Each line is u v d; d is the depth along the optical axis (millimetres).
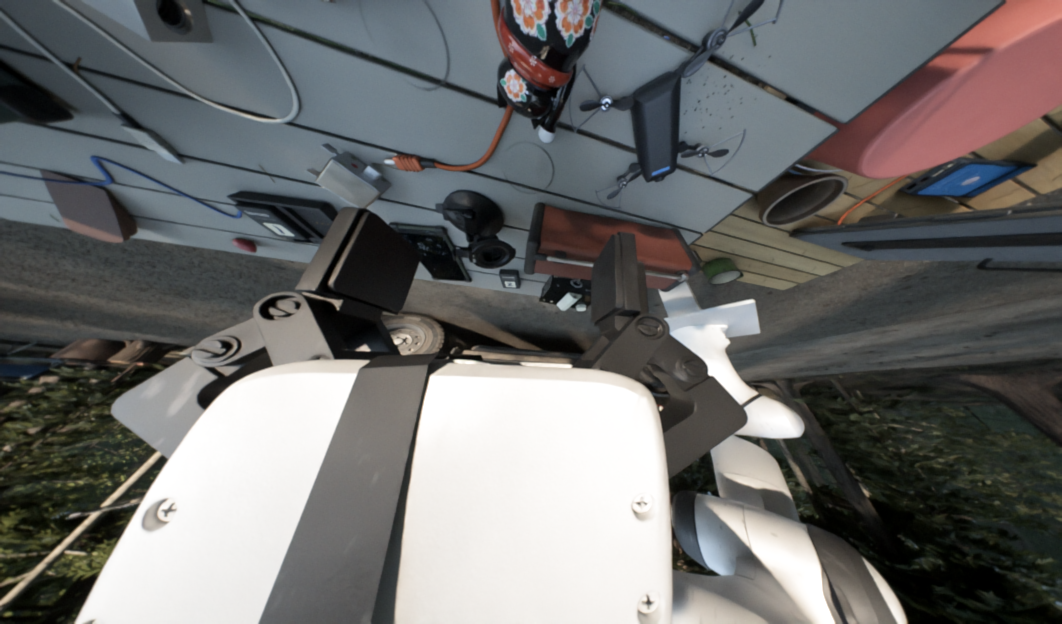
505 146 207
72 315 2405
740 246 611
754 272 729
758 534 268
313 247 356
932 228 368
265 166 231
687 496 344
